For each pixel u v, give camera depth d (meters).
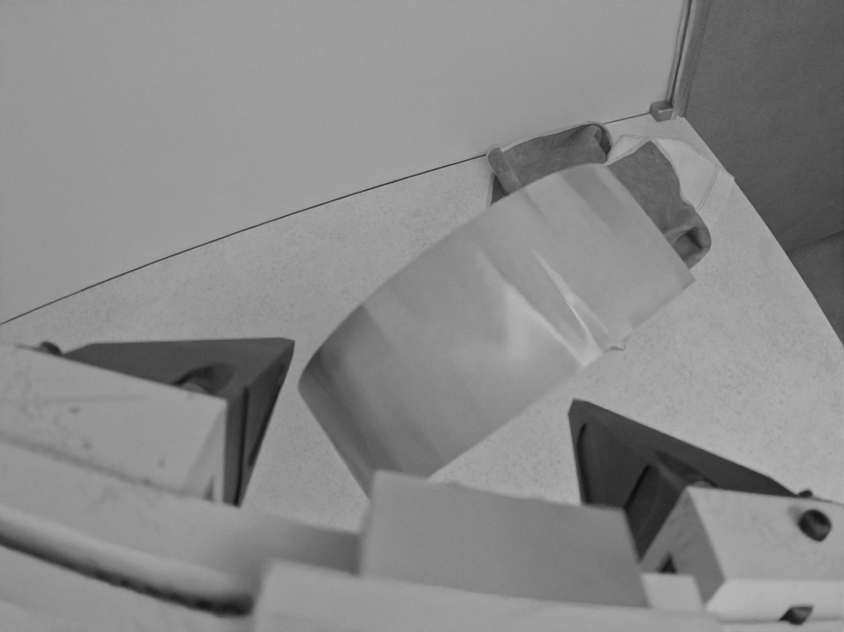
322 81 0.509
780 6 0.802
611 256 0.131
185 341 0.121
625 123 0.656
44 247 0.548
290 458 0.501
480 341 0.124
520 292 0.124
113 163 0.502
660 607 0.066
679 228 0.535
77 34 0.387
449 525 0.059
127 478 0.066
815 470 0.444
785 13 0.817
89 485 0.063
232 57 0.459
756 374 0.494
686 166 0.605
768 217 1.375
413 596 0.050
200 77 0.464
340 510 0.476
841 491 0.431
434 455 0.128
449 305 0.126
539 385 0.121
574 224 0.131
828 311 1.466
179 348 0.114
